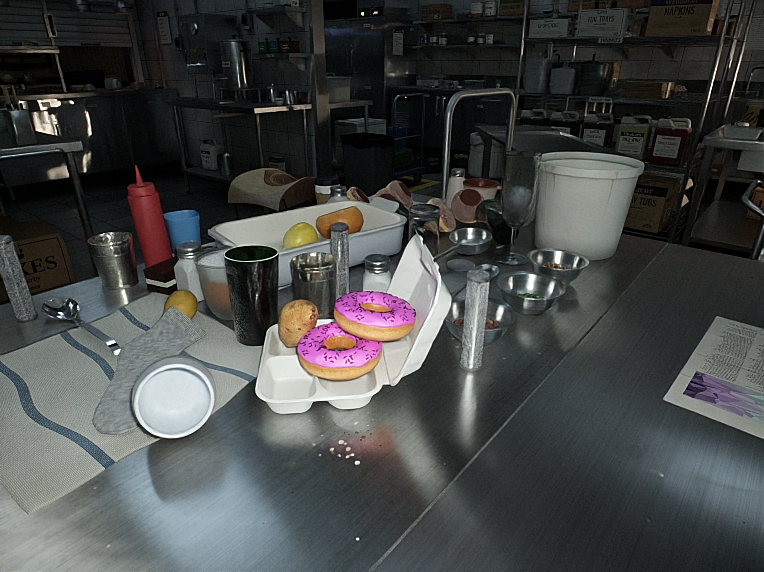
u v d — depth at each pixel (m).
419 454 0.516
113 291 0.881
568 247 1.016
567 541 0.421
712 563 0.402
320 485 0.478
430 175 5.598
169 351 0.684
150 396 0.551
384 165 4.336
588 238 0.995
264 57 3.986
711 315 0.799
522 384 0.628
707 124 4.591
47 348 0.703
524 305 0.773
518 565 0.401
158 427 0.528
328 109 4.232
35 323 0.773
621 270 0.972
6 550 0.412
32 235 2.107
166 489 0.473
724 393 0.609
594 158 1.103
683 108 4.671
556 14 3.571
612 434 0.543
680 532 0.429
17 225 2.237
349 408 0.579
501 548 0.415
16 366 0.662
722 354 0.691
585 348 0.707
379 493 0.469
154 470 0.495
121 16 5.200
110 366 0.661
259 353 0.692
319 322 0.719
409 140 6.806
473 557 0.408
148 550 0.413
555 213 1.006
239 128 4.857
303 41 3.951
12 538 0.423
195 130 5.371
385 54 6.553
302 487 0.475
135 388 0.495
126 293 0.874
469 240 1.088
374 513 0.448
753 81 4.774
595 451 0.519
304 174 4.462
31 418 0.565
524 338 0.732
